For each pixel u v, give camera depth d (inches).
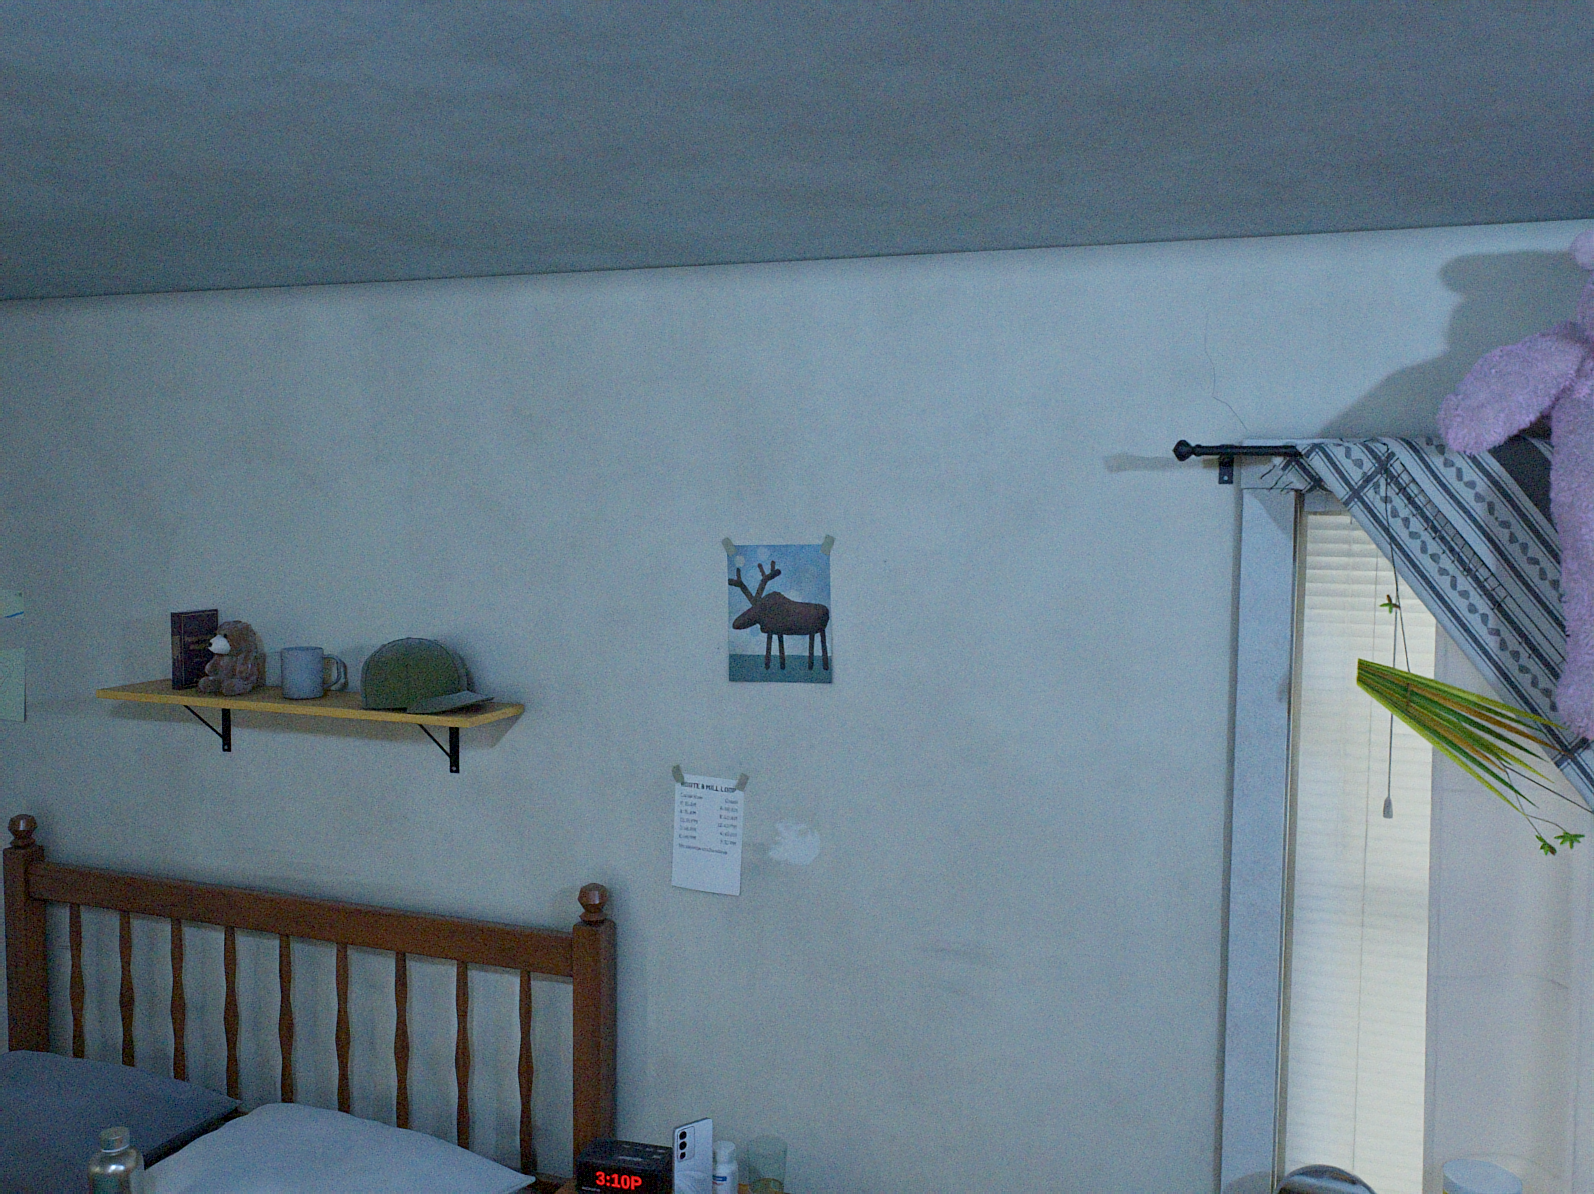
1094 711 92.35
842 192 74.45
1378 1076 88.81
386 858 113.32
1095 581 91.76
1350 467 80.80
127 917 120.87
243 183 73.91
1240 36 47.88
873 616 97.32
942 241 89.32
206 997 120.99
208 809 119.53
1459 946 81.12
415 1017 113.35
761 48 49.95
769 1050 102.36
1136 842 91.95
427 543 109.92
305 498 113.77
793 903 100.91
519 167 69.39
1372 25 46.75
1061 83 53.63
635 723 104.48
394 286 109.41
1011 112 57.91
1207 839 90.33
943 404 94.56
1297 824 89.47
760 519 99.83
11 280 111.08
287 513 114.51
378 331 110.21
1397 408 84.69
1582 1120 79.39
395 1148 98.96
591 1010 103.83
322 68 53.28
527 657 107.40
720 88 55.04
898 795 97.55
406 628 111.15
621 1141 99.34
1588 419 73.00
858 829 98.76
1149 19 46.21
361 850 114.15
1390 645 86.85
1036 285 91.83
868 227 84.66
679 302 100.93
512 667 107.93
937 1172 98.39
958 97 55.75
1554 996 80.29
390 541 111.13
